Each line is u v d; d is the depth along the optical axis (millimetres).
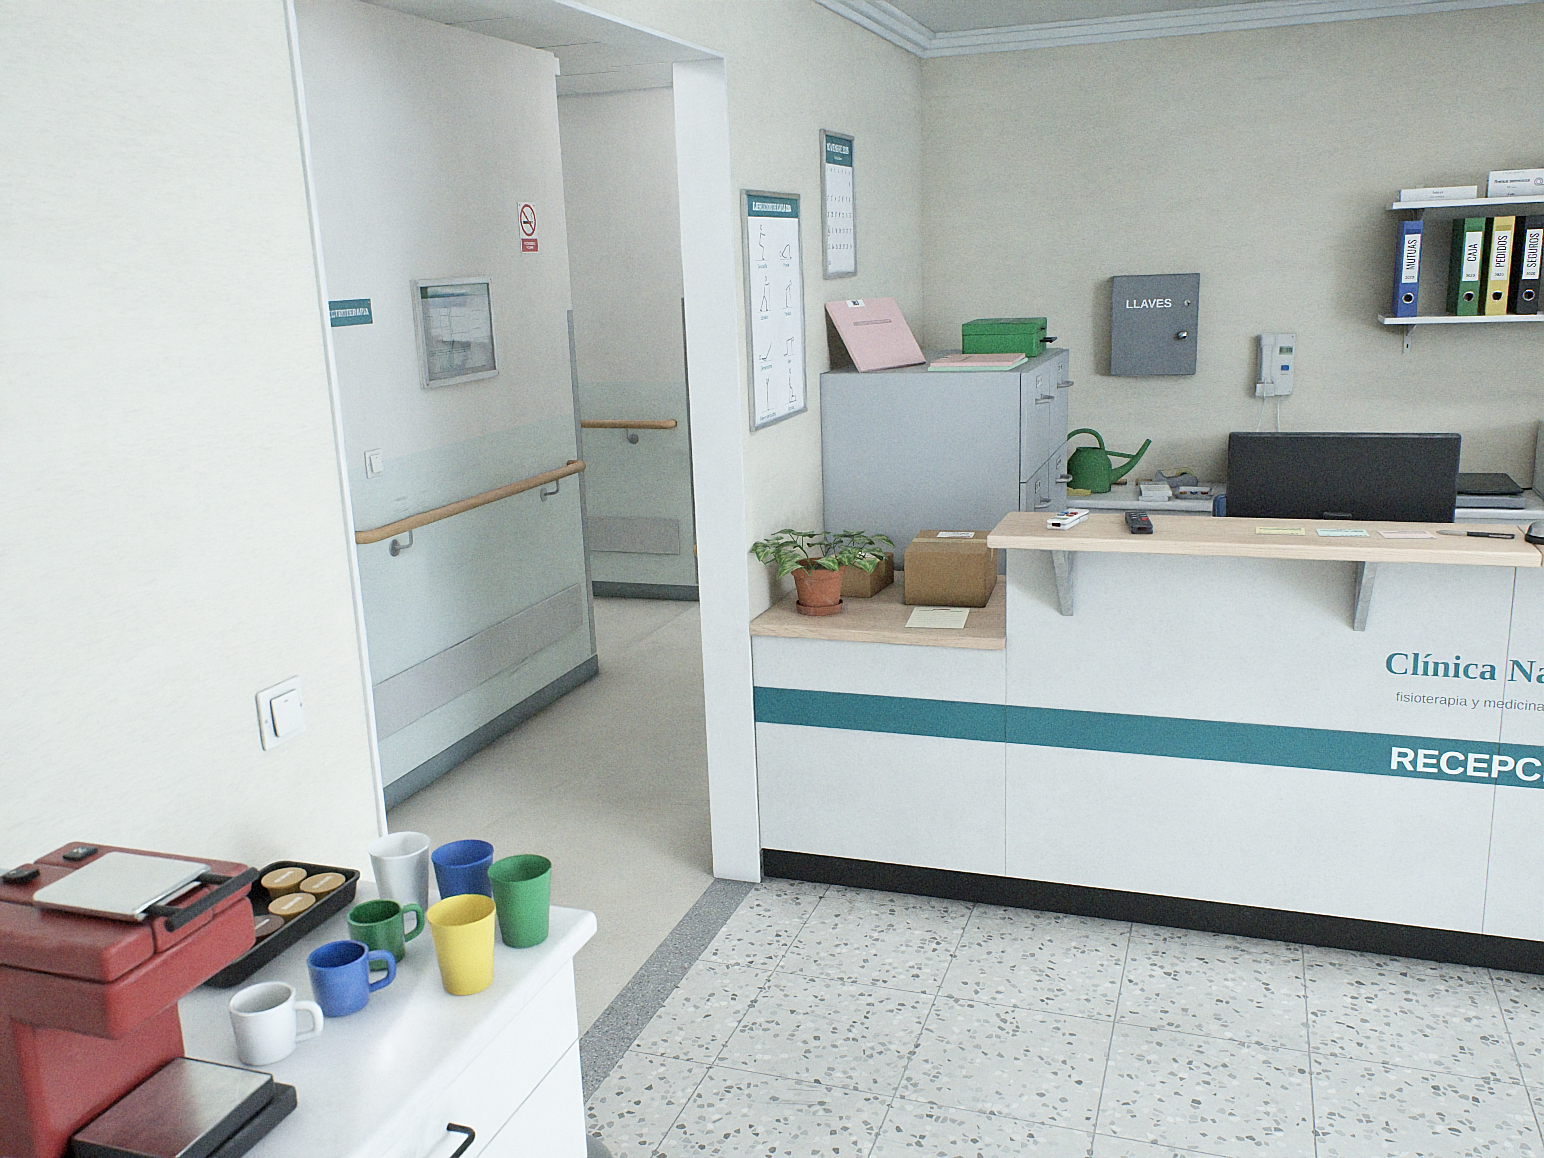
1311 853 3214
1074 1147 2577
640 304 6497
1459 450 3073
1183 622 3186
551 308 5152
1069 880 3432
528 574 5074
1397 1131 2595
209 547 1691
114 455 1545
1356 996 3054
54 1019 1119
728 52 3246
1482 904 3113
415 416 4344
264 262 1763
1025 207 5046
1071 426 5178
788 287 3714
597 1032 3015
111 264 1530
